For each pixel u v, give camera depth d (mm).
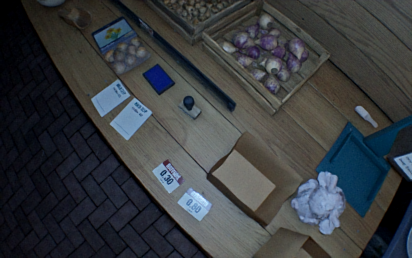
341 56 654
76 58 662
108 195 1287
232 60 598
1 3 1879
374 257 904
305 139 617
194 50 697
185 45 702
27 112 1429
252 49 650
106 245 1175
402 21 419
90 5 754
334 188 420
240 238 513
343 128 638
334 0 536
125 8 703
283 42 712
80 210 1234
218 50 620
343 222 537
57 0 696
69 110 1463
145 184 544
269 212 426
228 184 559
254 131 615
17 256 1047
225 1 778
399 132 424
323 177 463
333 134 628
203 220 524
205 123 614
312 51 734
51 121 1422
